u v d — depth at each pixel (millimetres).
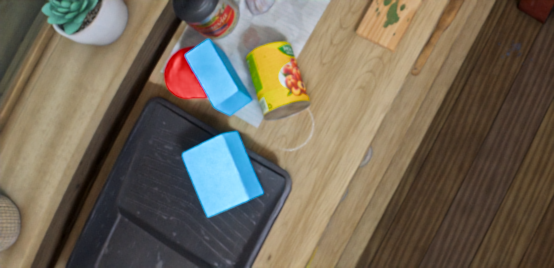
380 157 1240
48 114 610
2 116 597
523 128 1753
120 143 845
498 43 1800
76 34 558
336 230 1213
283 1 883
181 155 794
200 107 855
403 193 1719
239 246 781
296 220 823
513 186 1721
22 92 615
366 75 862
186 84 857
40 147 602
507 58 1793
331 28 875
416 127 1656
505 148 1742
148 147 799
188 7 793
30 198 591
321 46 870
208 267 791
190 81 857
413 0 866
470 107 1766
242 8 882
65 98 613
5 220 551
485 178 1726
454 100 1769
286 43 815
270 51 792
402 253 1688
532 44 1815
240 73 863
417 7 864
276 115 814
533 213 1706
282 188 780
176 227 790
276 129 848
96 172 898
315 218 824
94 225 772
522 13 1819
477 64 1790
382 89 858
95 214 765
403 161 1639
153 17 642
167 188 794
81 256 767
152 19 642
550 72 1784
